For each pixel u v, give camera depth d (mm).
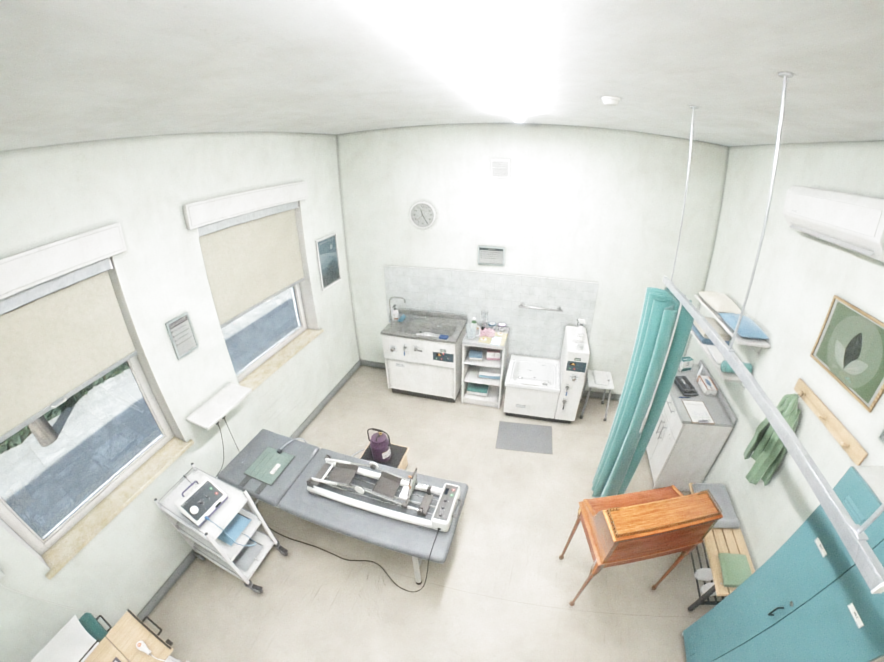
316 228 3630
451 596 2105
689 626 1518
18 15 280
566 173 3183
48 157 1080
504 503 2868
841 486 818
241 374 3004
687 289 3262
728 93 1031
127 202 1597
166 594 1844
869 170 1008
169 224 1933
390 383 4320
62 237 1247
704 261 3077
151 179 1723
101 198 1427
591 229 3349
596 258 3460
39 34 352
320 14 660
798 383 1578
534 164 3239
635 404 2121
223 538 1942
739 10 449
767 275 2038
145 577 1713
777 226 1890
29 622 917
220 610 1836
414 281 4196
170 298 2032
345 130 3341
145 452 1998
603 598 1961
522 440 3577
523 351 4177
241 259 2718
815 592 768
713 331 1272
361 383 4608
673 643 1545
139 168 1621
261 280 2997
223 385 2594
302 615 1912
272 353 3415
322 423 3876
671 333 1747
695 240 3026
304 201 3352
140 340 1824
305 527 2619
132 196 1621
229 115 1664
